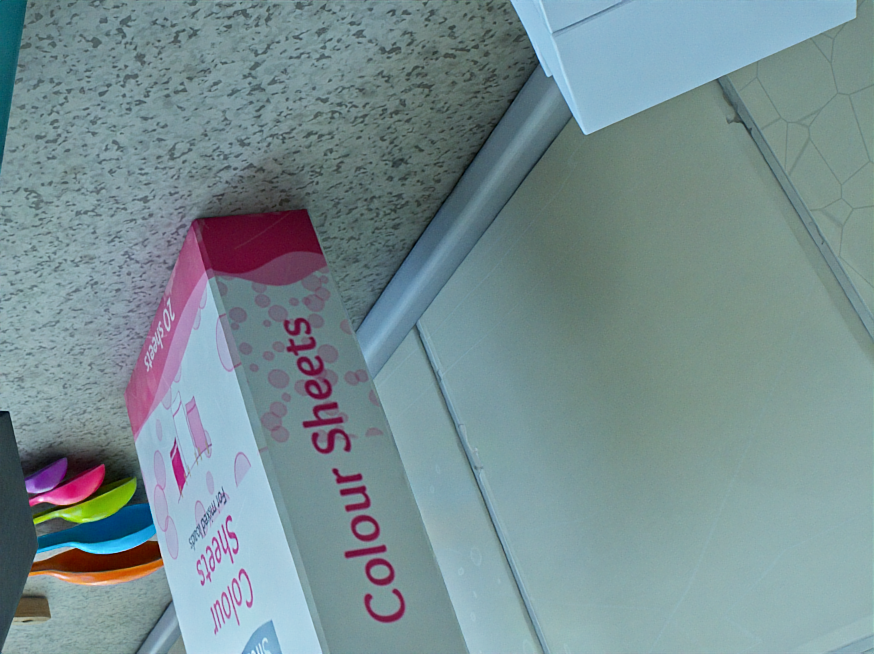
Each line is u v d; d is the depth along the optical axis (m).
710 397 0.280
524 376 0.350
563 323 0.330
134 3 0.269
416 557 0.303
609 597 0.323
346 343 0.333
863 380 0.239
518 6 0.193
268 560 0.317
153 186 0.332
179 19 0.276
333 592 0.296
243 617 0.340
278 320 0.334
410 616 0.295
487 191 0.344
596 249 0.313
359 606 0.295
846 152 0.238
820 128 0.243
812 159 0.246
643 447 0.304
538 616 0.355
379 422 0.321
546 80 0.311
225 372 0.333
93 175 0.322
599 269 0.313
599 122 0.177
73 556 0.574
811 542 0.256
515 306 0.351
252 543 0.326
